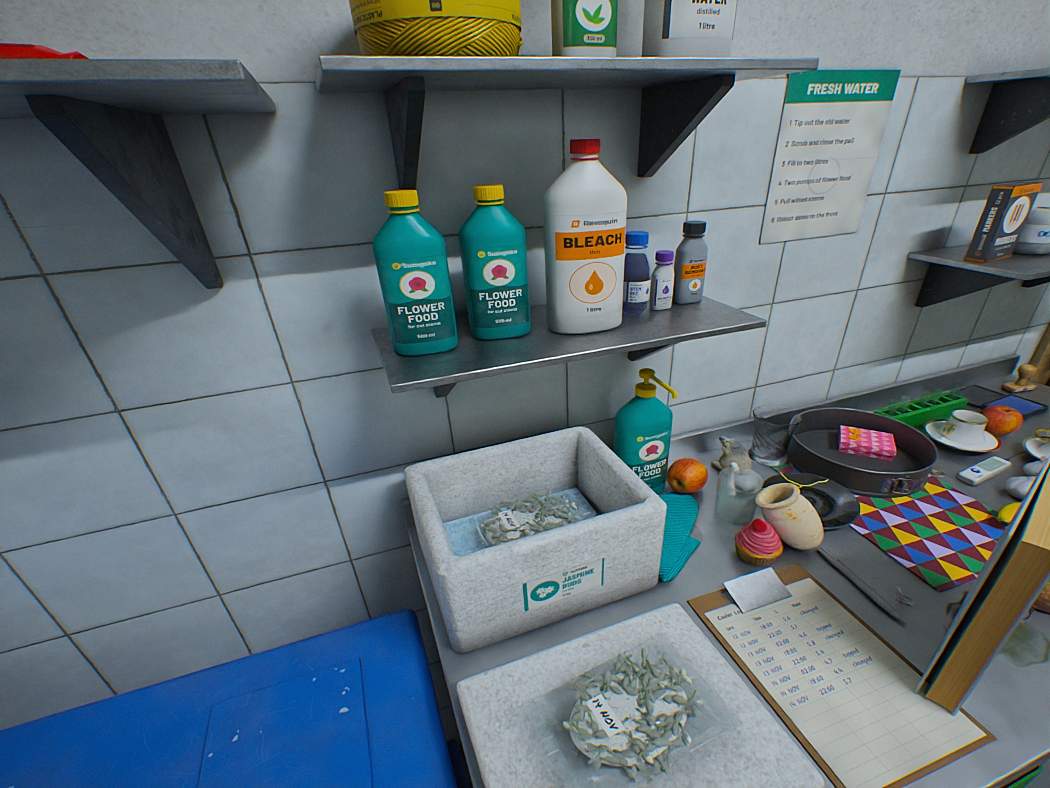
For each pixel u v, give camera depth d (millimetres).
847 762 532
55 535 699
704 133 745
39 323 581
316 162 599
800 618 689
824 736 556
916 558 777
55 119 317
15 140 504
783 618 690
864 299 1025
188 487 731
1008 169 991
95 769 599
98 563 739
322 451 776
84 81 264
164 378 653
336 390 738
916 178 922
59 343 596
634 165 732
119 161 384
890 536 820
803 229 886
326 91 557
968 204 999
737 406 1047
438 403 806
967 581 735
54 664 792
